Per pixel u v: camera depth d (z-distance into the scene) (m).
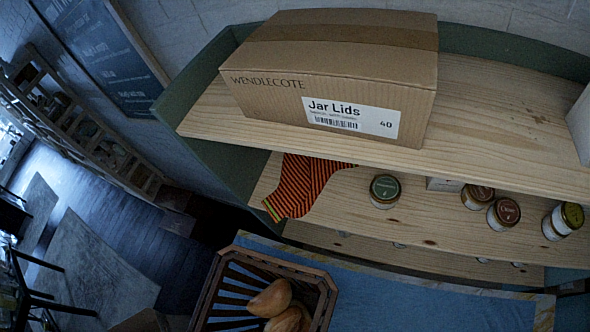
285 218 0.967
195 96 0.430
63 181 3.168
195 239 1.887
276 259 0.497
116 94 0.952
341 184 0.647
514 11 0.253
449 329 0.584
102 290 1.849
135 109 1.024
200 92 0.439
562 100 0.252
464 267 0.713
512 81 0.296
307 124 0.319
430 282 0.691
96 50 0.681
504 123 0.260
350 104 0.255
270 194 0.673
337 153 0.294
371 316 0.678
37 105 1.386
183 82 0.394
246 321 0.619
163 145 1.382
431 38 0.232
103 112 1.295
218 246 1.919
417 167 0.259
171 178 2.147
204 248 1.933
